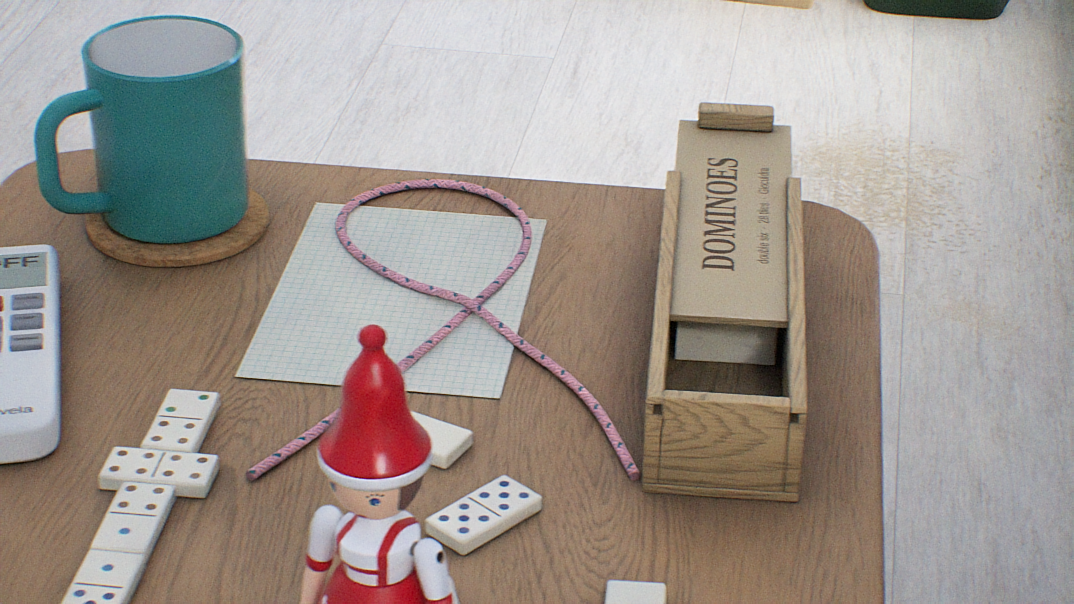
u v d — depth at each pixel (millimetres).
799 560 913
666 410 931
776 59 2390
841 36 2448
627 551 917
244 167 1135
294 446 973
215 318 1076
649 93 2308
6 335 1020
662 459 944
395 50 2394
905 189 2126
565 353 1053
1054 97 2317
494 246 1142
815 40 2437
